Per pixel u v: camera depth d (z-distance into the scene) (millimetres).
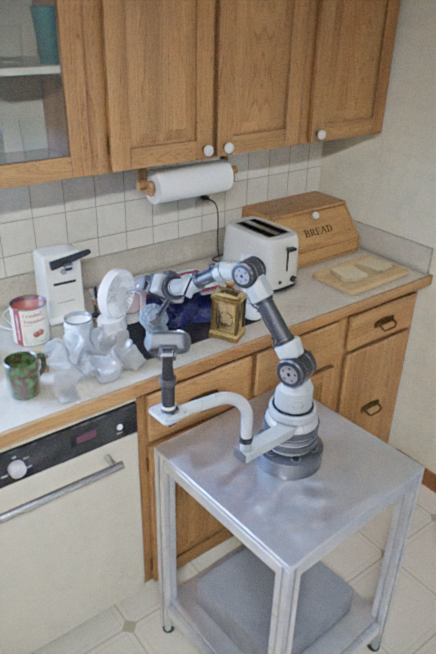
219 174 1963
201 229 2317
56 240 1969
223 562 1902
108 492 1705
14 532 1554
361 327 2152
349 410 2326
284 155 2427
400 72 2157
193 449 1616
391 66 2179
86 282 2082
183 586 1951
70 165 1552
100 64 1518
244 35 1718
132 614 2013
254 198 2420
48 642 1800
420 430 2534
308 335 1984
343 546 2287
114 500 1733
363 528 2368
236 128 1832
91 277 2086
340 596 1804
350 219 2441
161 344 1180
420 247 2263
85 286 2086
